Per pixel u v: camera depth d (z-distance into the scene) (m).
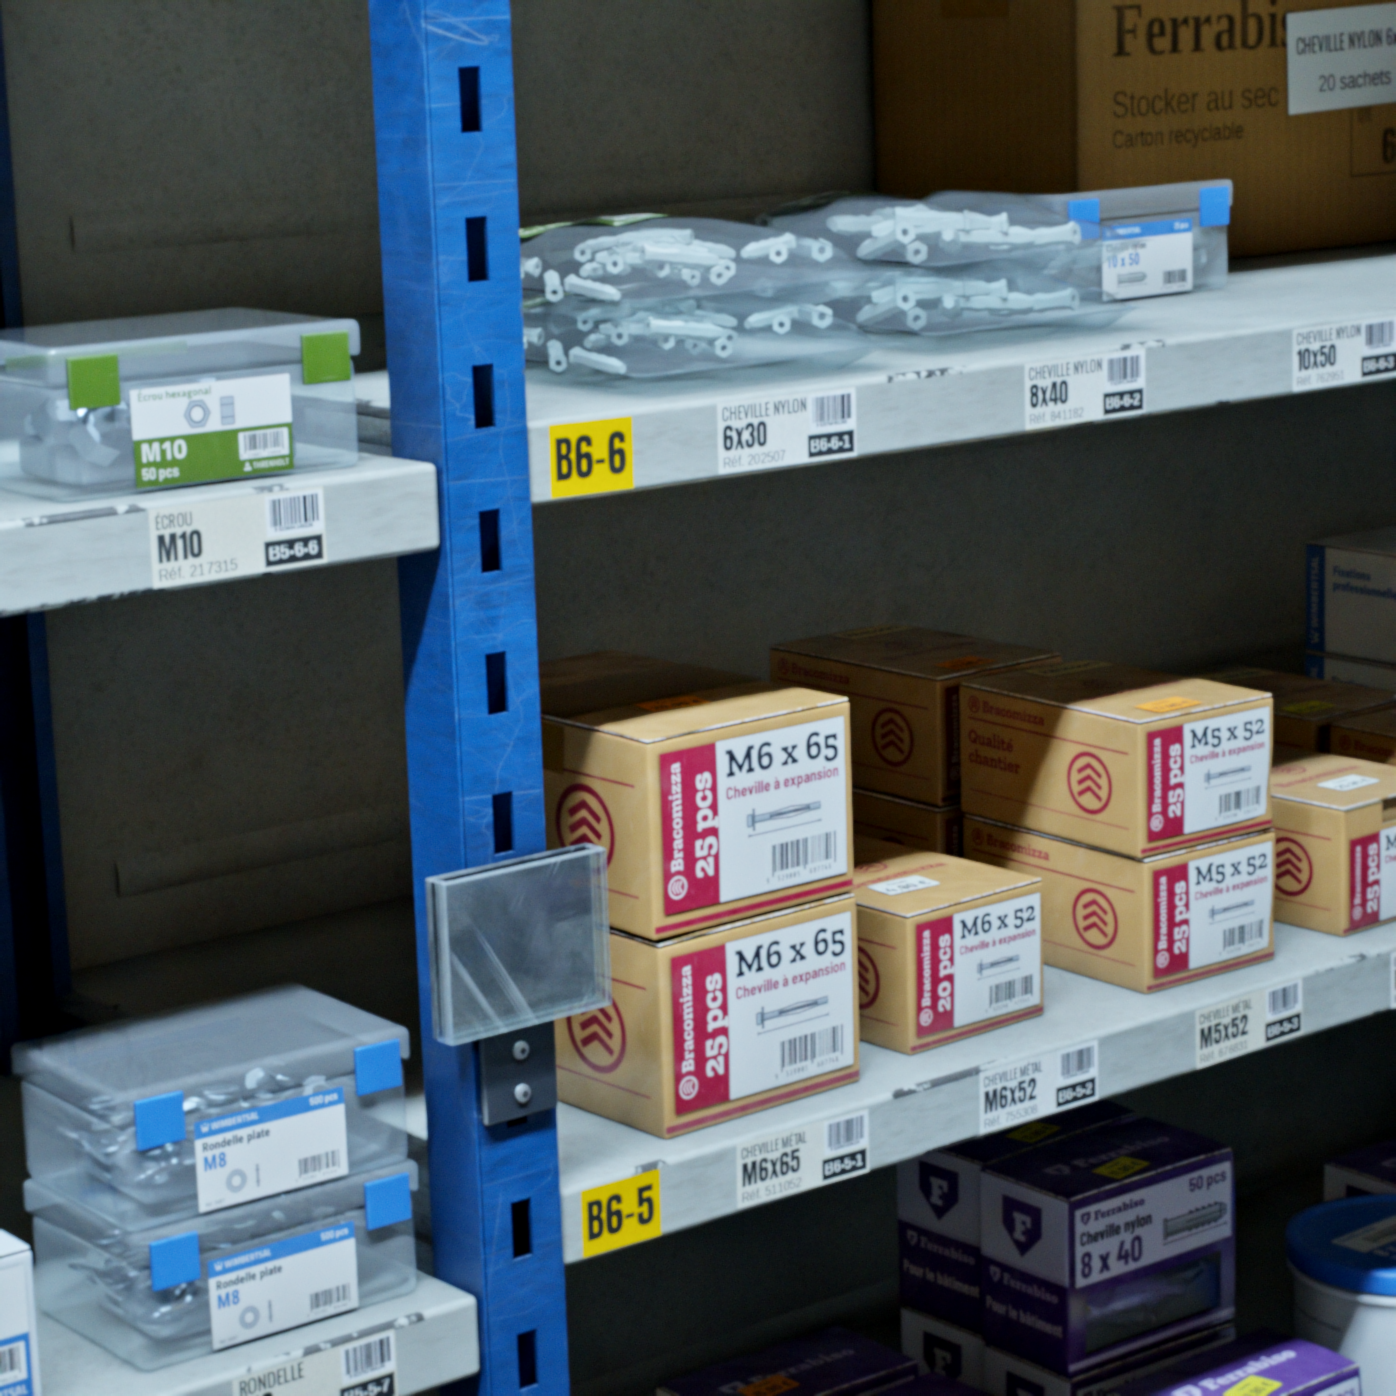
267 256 1.590
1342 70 1.781
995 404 1.350
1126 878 1.483
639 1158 1.302
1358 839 1.557
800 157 1.776
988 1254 1.654
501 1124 1.246
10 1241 1.154
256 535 1.150
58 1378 1.192
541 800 1.237
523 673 1.224
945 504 1.873
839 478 1.823
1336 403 2.057
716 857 1.316
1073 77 1.673
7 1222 1.344
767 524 1.797
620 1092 1.337
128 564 1.122
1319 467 2.055
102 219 1.533
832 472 1.820
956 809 1.579
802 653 1.634
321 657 1.639
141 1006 1.518
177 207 1.557
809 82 1.773
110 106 1.529
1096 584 1.953
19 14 1.496
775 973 1.343
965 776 1.556
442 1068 1.250
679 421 1.254
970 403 1.342
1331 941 1.556
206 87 1.558
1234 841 1.540
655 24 1.708
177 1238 1.188
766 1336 1.874
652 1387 1.830
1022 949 1.446
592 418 1.230
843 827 1.356
